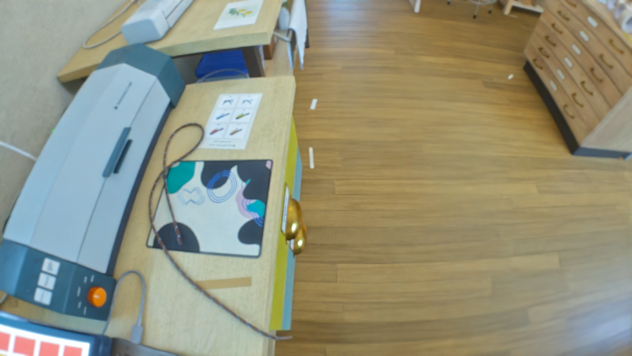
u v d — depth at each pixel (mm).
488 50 1871
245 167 469
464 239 1136
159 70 489
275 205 429
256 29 533
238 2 626
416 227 1188
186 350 321
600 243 1011
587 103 1085
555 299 926
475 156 1356
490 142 1397
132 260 394
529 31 2077
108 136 384
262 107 543
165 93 516
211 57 1215
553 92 1377
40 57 519
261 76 681
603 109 968
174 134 525
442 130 1460
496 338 896
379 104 1589
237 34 529
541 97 1571
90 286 313
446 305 1000
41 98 550
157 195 455
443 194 1260
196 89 598
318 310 1042
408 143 1428
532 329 883
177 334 333
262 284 367
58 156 330
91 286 315
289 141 540
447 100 1581
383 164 1372
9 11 378
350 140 1464
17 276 230
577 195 1171
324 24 2132
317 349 962
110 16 757
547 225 1113
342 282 1094
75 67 582
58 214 297
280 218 456
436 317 980
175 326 339
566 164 1280
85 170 343
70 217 307
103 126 383
